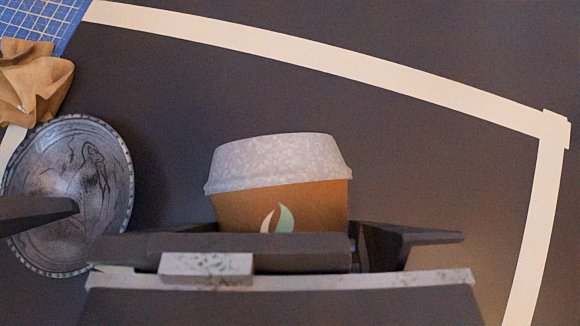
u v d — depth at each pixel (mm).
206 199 439
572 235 420
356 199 435
